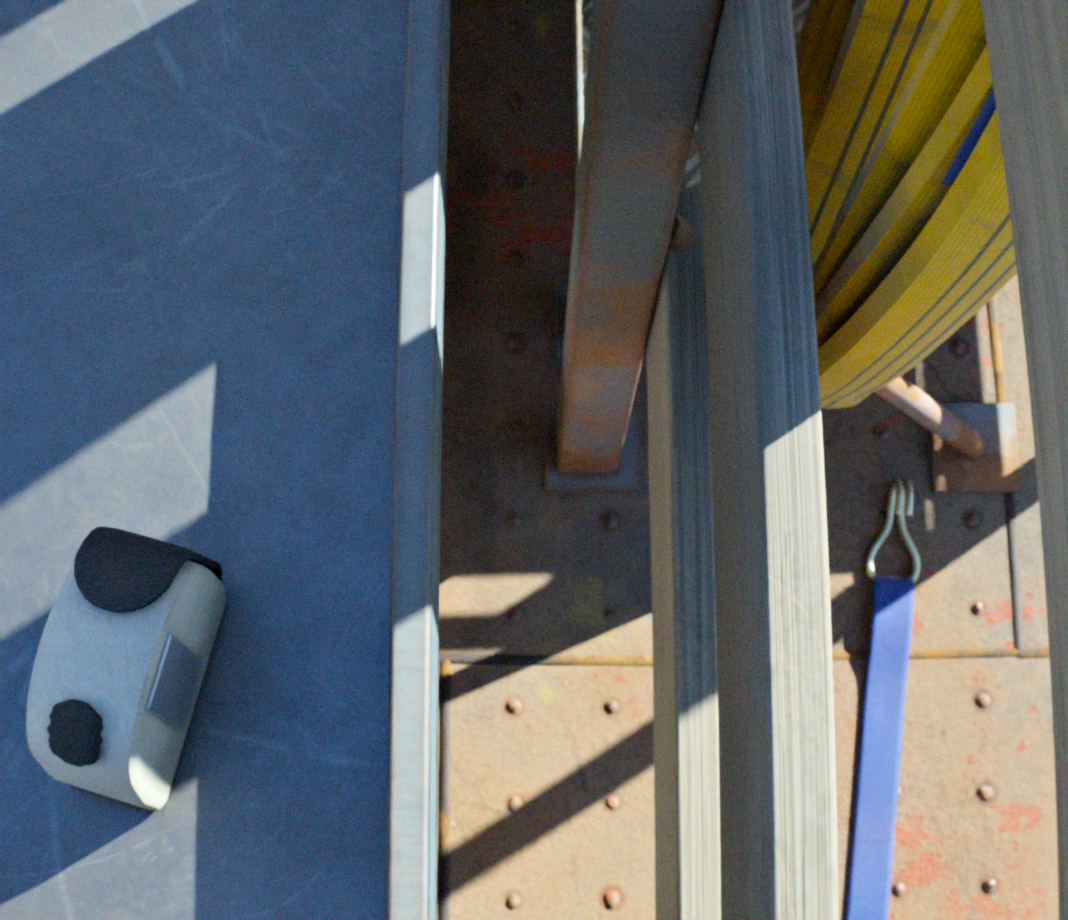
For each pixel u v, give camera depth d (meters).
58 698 0.432
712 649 0.886
